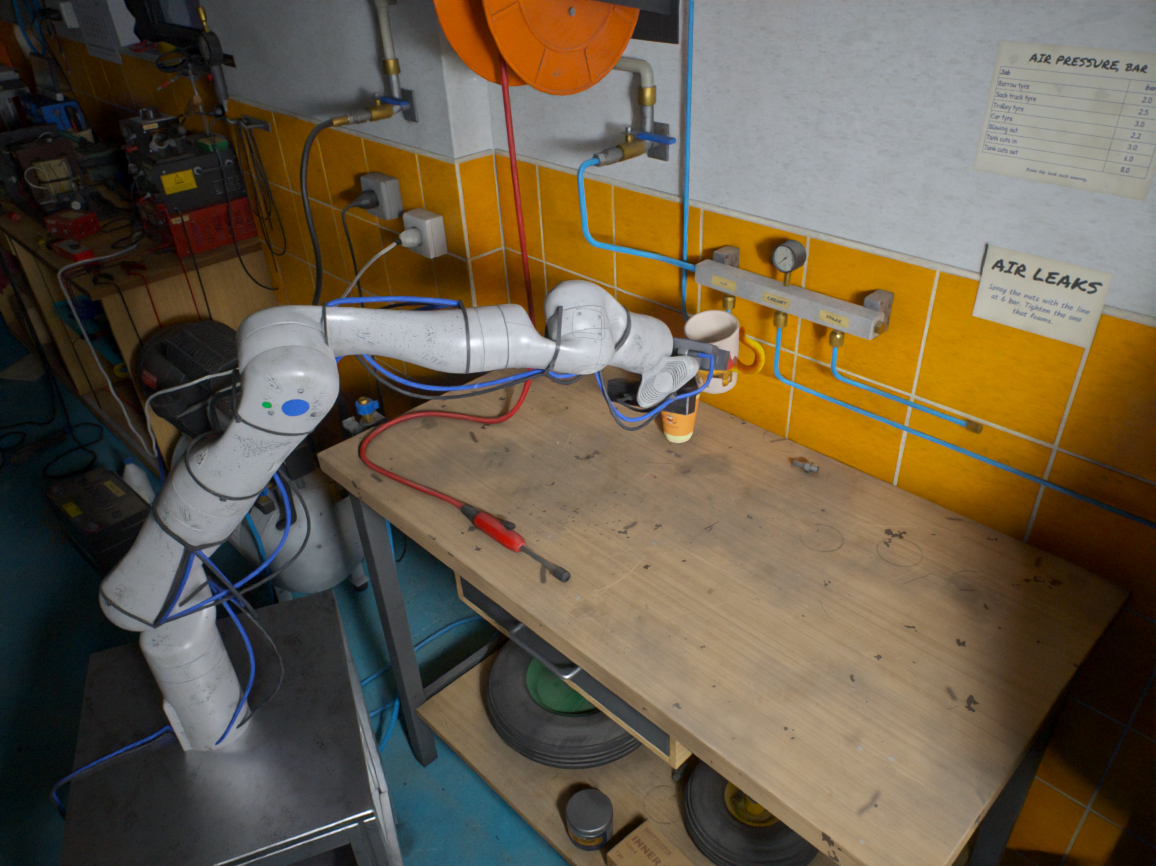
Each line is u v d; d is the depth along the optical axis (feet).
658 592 3.807
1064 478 3.810
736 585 3.826
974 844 5.216
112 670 4.383
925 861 2.747
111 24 9.591
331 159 6.632
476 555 4.058
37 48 11.795
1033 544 4.060
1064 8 3.087
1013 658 3.425
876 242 4.003
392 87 5.470
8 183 9.406
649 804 5.329
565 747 5.398
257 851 3.539
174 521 3.069
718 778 5.176
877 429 4.421
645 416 3.464
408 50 5.396
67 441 10.344
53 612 7.893
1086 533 3.847
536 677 5.969
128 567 3.270
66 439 10.299
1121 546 3.756
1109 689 4.101
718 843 4.852
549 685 5.915
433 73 5.313
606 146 4.976
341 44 5.905
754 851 4.792
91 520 8.073
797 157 4.111
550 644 3.985
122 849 3.565
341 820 3.635
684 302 4.948
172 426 8.427
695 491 4.414
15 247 9.358
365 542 5.176
